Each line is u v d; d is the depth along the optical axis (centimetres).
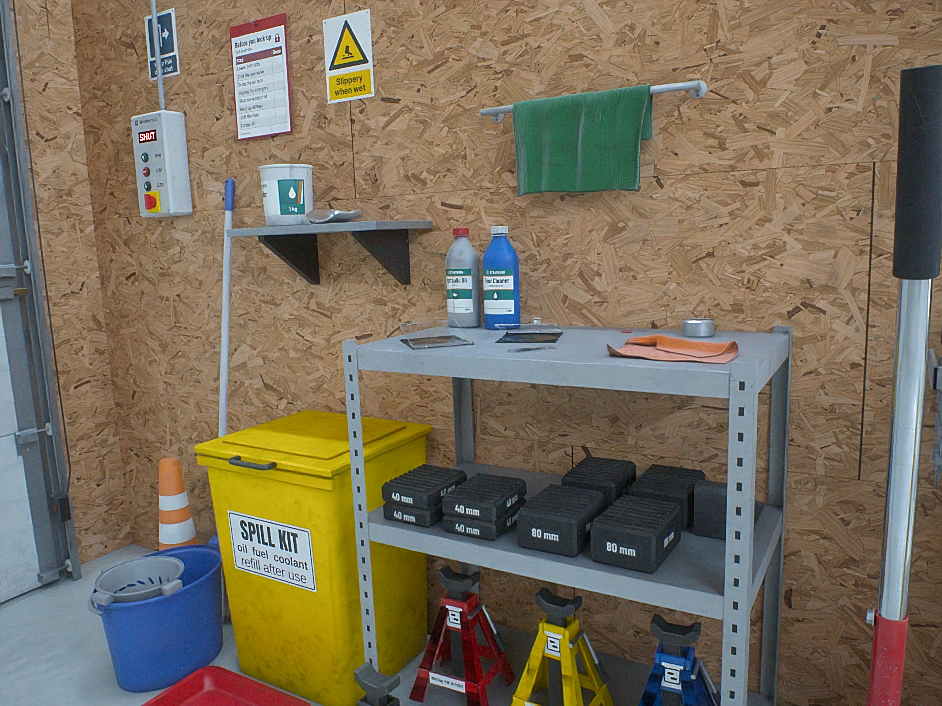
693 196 151.5
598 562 129.3
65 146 249.4
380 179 191.8
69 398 255.5
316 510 164.6
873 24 130.0
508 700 161.7
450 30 174.3
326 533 164.5
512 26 166.0
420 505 147.1
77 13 246.5
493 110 165.0
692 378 112.5
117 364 265.8
